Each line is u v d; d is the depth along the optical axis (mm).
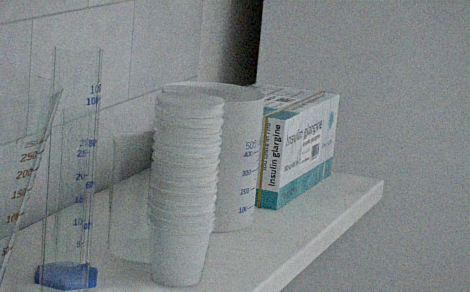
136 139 1297
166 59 1338
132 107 1275
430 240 1448
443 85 1411
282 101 1272
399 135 1438
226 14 1507
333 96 1329
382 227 1464
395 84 1429
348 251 1484
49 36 1088
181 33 1365
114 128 1242
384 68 1430
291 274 1077
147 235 1102
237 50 1563
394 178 1449
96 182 1223
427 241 1449
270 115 1206
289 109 1242
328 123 1316
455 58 1401
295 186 1252
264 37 1471
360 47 1435
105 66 1201
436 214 1440
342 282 1493
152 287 975
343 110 1455
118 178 1270
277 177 1204
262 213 1199
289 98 1290
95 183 1221
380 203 1460
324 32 1446
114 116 1238
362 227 1473
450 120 1415
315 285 1506
